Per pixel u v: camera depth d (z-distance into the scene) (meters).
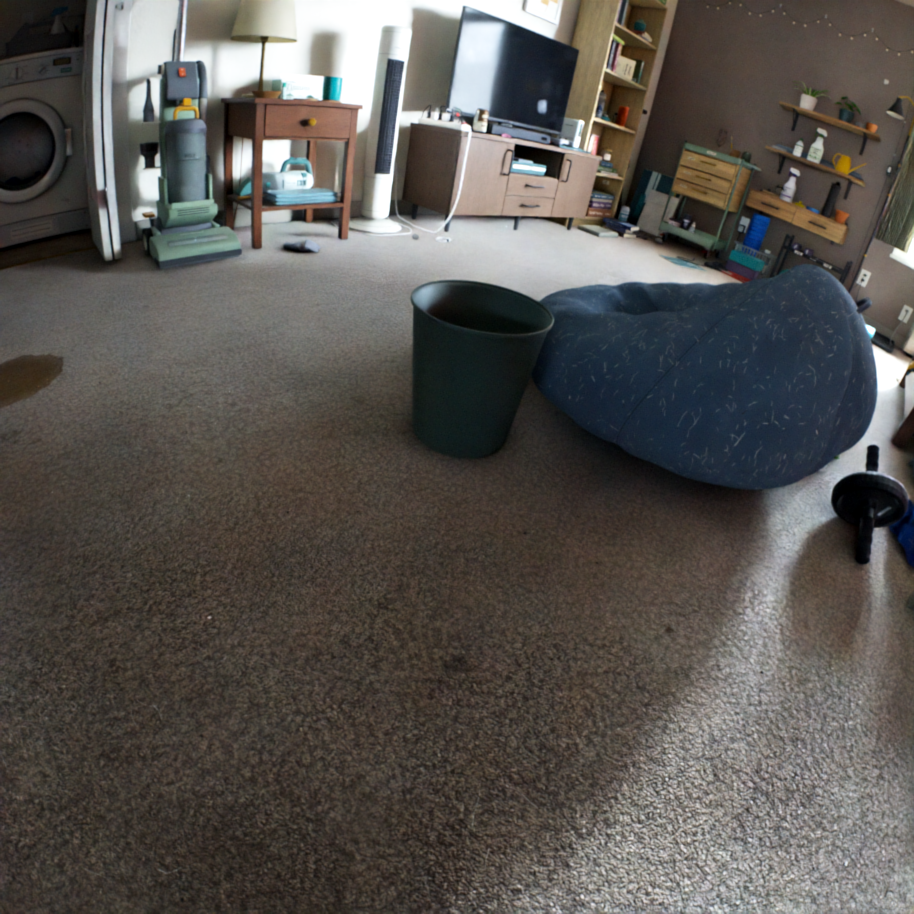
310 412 0.969
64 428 0.790
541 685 0.586
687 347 0.807
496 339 0.759
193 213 1.506
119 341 1.074
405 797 0.450
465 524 0.797
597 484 0.940
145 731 0.437
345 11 1.740
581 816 0.456
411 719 0.524
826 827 0.440
